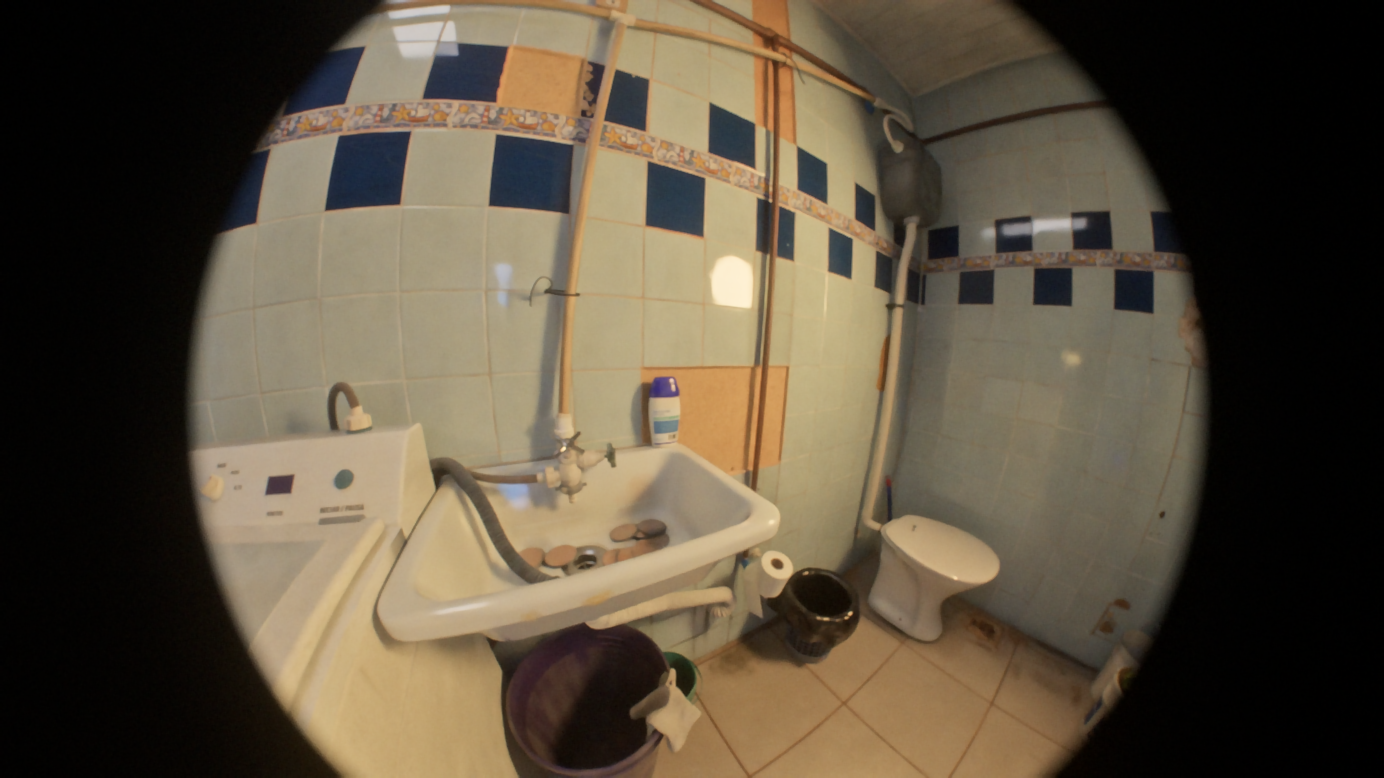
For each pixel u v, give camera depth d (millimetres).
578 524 538
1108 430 604
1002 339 932
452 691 267
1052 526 770
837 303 909
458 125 356
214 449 162
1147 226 373
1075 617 623
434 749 169
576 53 406
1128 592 461
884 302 1055
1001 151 756
